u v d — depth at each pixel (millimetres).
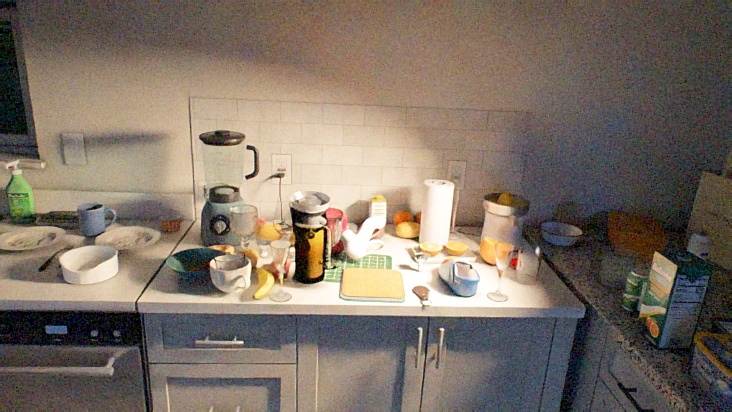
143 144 1876
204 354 1476
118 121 1845
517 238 1805
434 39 1826
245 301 1407
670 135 1996
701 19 1864
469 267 1558
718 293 1594
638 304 1416
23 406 1490
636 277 1405
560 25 1839
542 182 2023
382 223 1791
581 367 1599
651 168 2034
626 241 1818
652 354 1260
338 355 1515
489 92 1898
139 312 1389
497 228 1793
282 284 1510
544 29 1840
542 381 1583
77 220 1848
